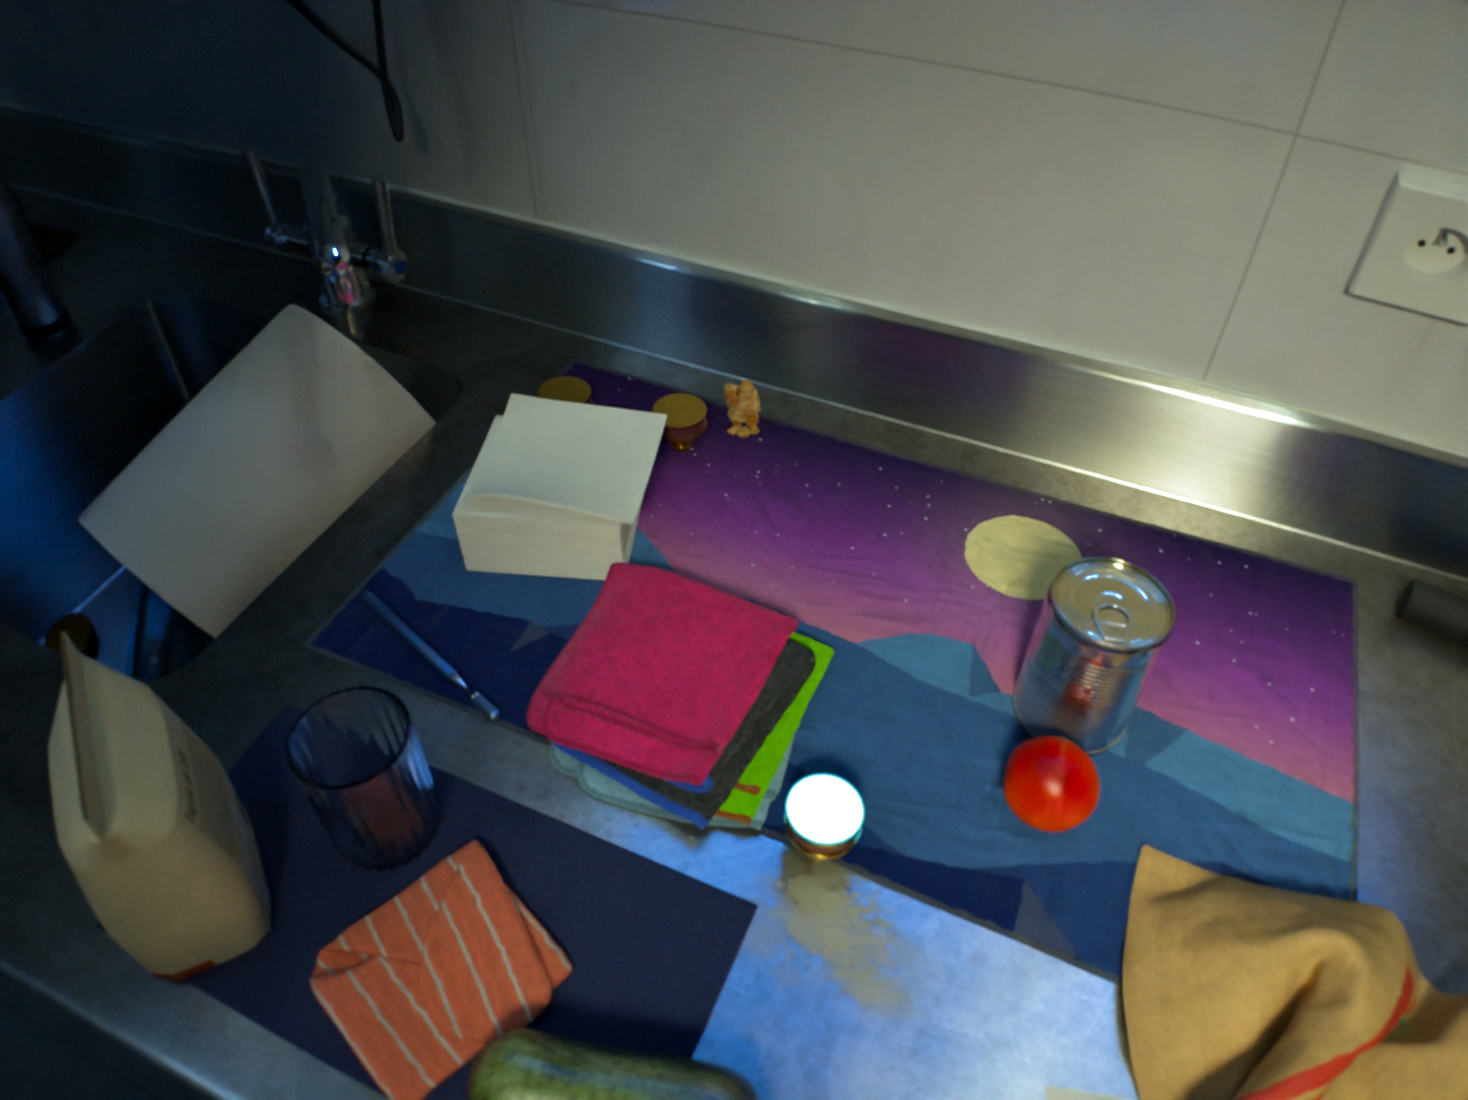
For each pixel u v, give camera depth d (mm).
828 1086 519
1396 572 784
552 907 581
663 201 879
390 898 583
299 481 829
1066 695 627
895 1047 533
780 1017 543
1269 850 614
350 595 749
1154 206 715
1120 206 725
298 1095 507
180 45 983
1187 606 755
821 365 899
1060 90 690
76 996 537
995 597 758
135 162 1096
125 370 1035
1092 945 572
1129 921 578
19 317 956
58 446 984
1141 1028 528
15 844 600
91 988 540
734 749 626
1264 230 694
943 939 575
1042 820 599
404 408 870
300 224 1053
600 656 672
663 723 632
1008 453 876
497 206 957
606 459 772
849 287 859
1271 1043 524
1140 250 740
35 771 637
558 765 648
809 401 926
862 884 598
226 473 809
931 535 804
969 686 700
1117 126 690
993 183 752
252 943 551
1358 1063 513
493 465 761
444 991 533
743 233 867
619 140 857
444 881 579
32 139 1144
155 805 471
